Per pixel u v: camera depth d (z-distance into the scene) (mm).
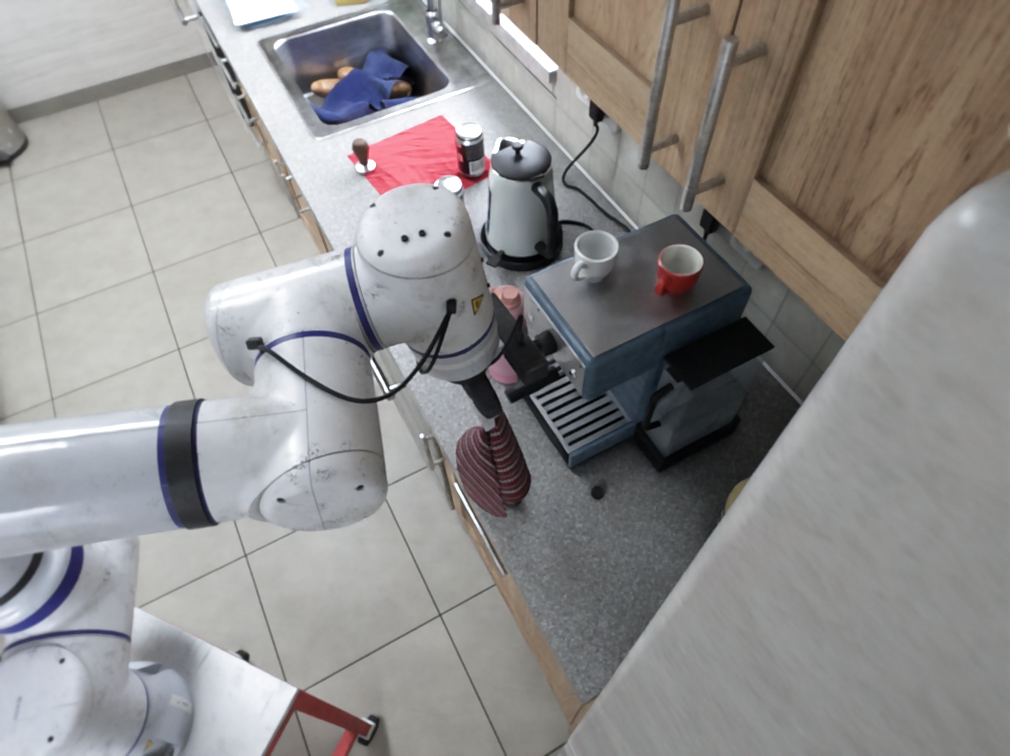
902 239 487
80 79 3190
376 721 1673
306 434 479
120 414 483
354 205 1495
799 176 550
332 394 499
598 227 1433
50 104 3202
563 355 923
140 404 2285
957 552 137
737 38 493
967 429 122
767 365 1215
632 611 984
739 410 1170
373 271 536
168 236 2741
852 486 158
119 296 2564
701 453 1125
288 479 464
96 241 2736
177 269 2635
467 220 536
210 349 2408
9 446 451
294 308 547
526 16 830
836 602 186
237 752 1051
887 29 432
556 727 1698
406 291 541
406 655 1805
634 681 459
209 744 1058
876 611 171
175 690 1064
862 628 180
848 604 181
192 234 2744
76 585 904
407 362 1249
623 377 928
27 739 816
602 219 1447
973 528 131
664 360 953
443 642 1821
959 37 395
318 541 1992
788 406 1171
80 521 456
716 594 262
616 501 1081
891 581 160
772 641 234
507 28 1554
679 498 1081
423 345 615
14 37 2947
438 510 2036
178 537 2013
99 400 2299
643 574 1014
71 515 452
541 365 703
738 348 924
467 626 1843
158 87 3337
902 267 124
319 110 1837
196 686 1106
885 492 149
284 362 508
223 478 470
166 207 2840
